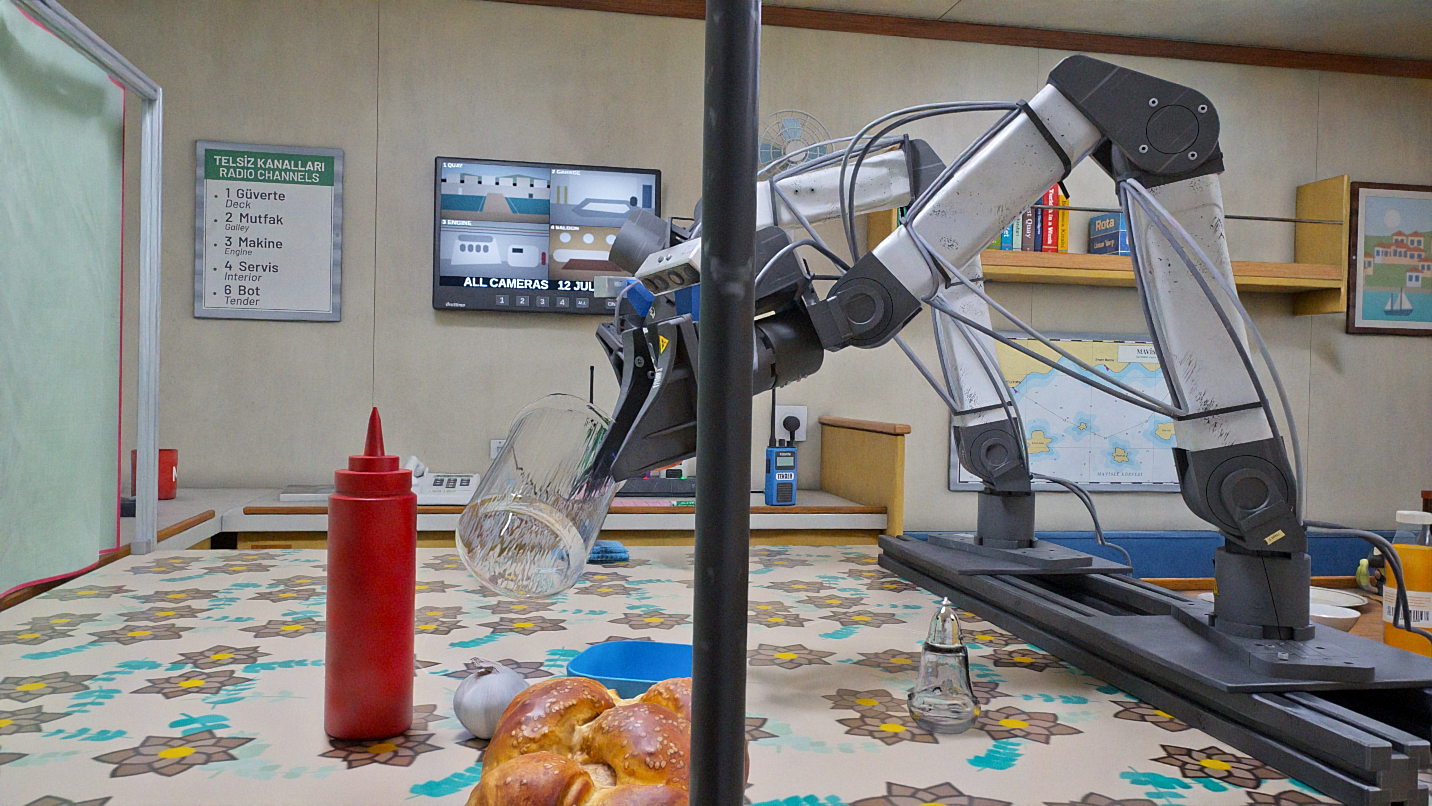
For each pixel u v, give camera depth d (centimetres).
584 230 238.4
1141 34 268.0
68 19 109.4
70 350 119.5
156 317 136.5
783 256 82.7
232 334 232.5
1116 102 76.7
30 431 113.4
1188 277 77.8
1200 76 274.2
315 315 234.3
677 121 249.7
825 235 256.7
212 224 230.2
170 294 230.1
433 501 205.3
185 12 229.8
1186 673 71.8
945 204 81.3
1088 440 268.7
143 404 136.2
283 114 233.7
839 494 241.4
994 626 103.8
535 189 236.3
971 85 262.9
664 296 121.7
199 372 231.4
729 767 34.0
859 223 258.2
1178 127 75.8
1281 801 60.7
